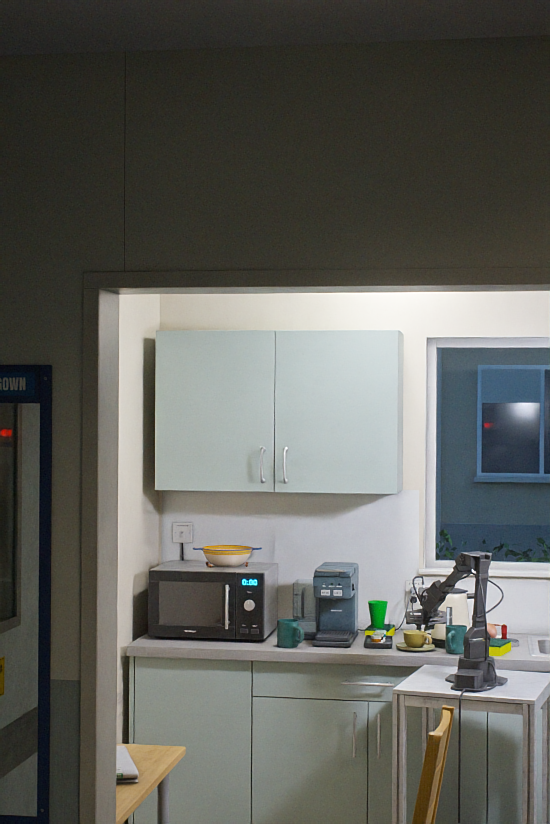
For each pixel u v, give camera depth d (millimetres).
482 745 5166
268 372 5557
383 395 5482
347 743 5248
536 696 4552
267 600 5506
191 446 5610
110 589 3040
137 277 2921
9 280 2974
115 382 3067
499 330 5715
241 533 5892
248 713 5310
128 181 2931
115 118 2935
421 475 5770
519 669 5103
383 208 2843
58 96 2955
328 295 5831
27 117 2966
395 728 4653
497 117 2804
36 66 2962
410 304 5774
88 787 2943
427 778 3531
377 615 5551
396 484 5475
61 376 2956
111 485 3042
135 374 5560
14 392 2962
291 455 5544
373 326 5800
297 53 2871
